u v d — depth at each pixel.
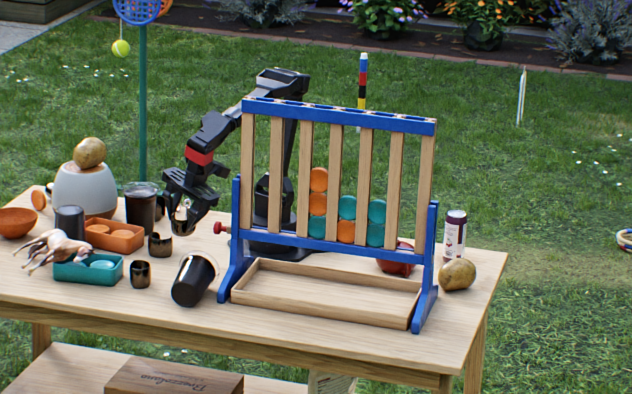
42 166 5.807
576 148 6.278
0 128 6.194
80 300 3.253
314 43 7.647
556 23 8.083
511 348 4.459
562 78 7.358
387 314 3.175
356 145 6.223
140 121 5.472
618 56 7.603
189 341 3.230
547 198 5.712
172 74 7.122
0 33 7.702
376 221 3.210
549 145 6.336
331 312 3.210
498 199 5.678
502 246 5.227
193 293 3.223
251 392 3.795
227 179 5.758
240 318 3.202
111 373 3.860
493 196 5.661
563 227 5.428
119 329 3.269
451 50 7.747
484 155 6.171
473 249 3.631
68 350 3.974
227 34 7.887
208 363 4.280
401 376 3.116
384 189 5.728
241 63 7.363
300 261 3.513
